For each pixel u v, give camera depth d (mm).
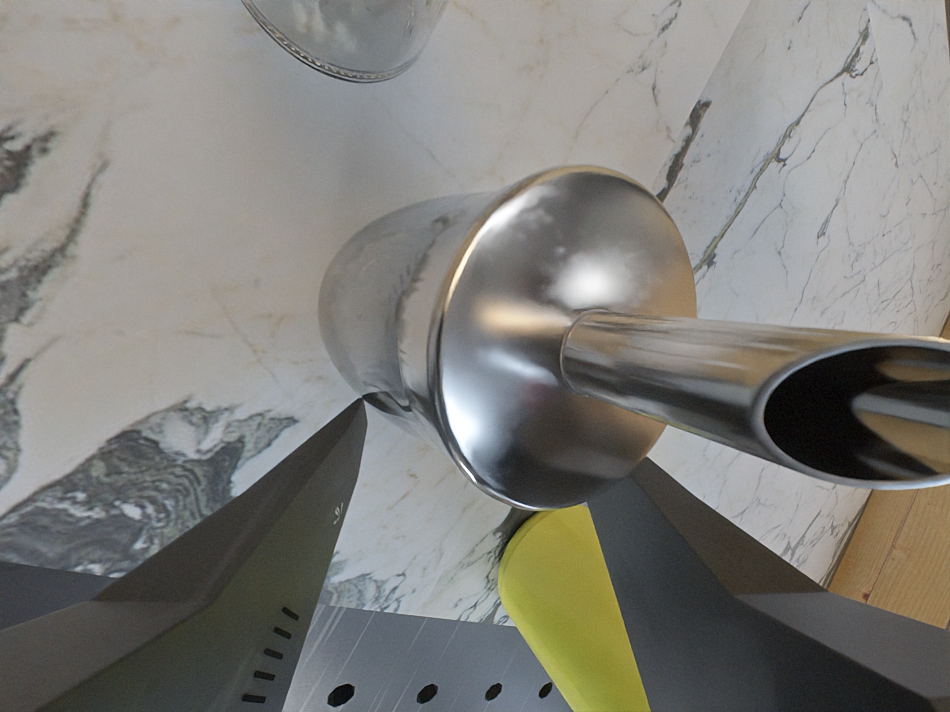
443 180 139
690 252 218
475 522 180
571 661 137
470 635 196
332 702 165
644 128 181
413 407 60
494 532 187
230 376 118
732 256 240
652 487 71
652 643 70
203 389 115
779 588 53
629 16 164
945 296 531
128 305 103
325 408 135
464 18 130
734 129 215
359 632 162
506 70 141
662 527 66
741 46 204
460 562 181
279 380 125
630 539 76
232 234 111
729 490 307
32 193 89
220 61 101
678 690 63
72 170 92
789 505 383
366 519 152
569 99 157
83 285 97
